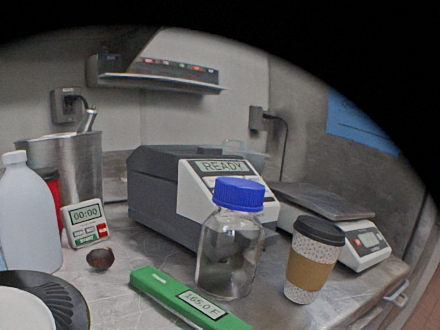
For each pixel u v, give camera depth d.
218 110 0.739
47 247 0.343
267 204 0.357
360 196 0.669
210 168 0.336
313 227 0.243
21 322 0.292
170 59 0.544
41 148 0.393
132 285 0.348
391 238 0.630
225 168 0.346
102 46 0.455
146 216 0.456
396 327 1.194
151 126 0.720
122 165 0.759
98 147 0.439
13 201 0.287
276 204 0.365
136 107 0.654
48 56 0.439
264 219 0.372
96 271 0.375
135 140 0.739
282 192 0.424
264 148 0.925
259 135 0.869
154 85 0.552
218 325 0.265
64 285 0.312
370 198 0.637
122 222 0.503
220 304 0.318
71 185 0.455
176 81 0.536
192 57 0.550
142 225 0.490
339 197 0.463
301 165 0.821
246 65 0.604
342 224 0.383
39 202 0.300
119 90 0.594
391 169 0.503
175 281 0.320
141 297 0.330
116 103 0.625
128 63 0.455
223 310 0.280
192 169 0.327
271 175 0.975
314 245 0.251
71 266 0.388
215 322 0.268
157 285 0.315
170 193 0.378
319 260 0.259
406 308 1.096
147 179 0.404
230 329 0.260
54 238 0.347
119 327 0.294
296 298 0.311
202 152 0.343
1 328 0.286
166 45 0.497
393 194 0.546
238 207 0.242
